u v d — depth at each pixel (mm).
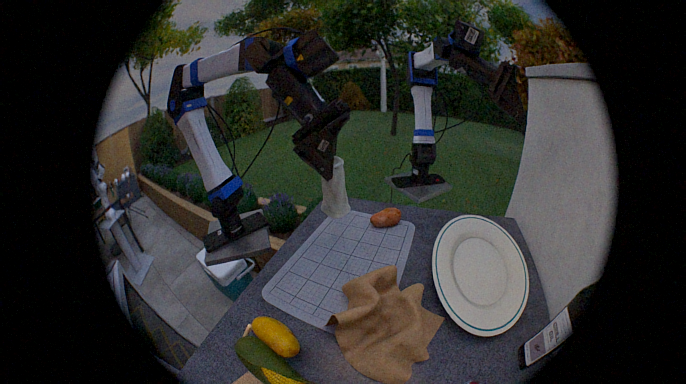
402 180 722
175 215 1774
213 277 993
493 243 416
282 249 453
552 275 234
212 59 258
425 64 502
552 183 310
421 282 359
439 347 221
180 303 910
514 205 530
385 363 191
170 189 1970
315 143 321
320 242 477
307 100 293
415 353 202
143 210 2011
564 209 247
